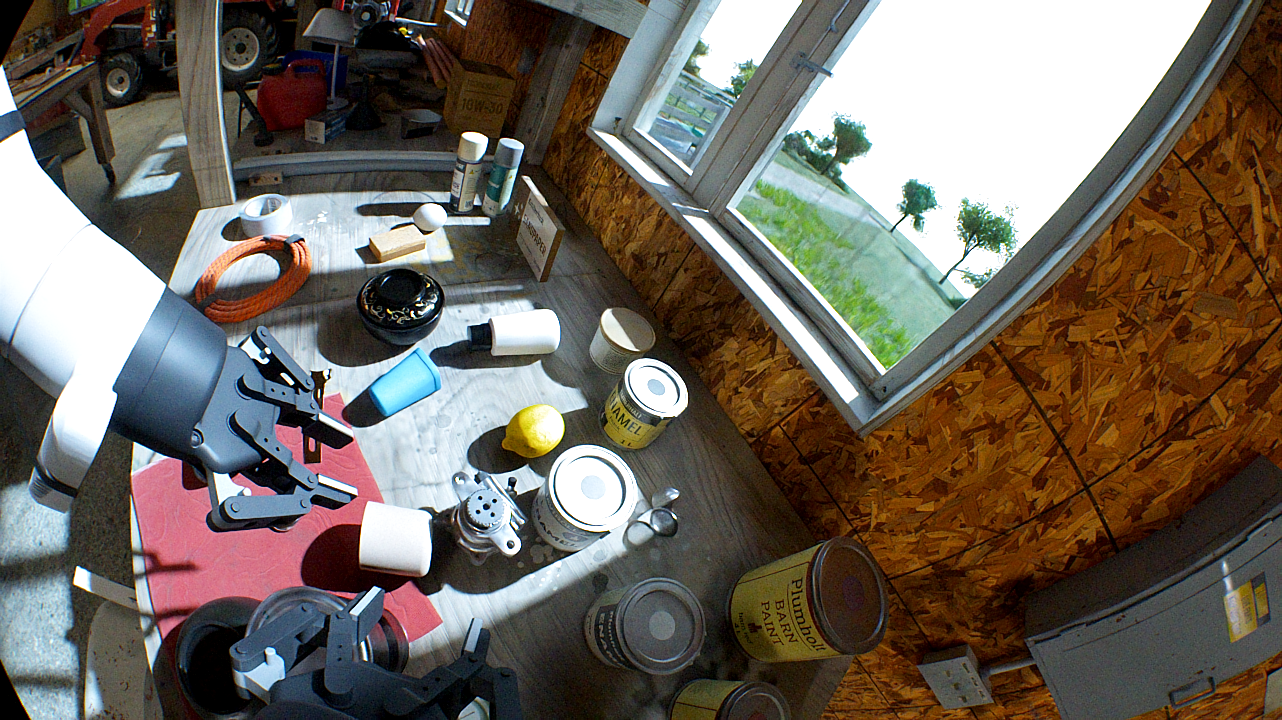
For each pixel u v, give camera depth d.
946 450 0.477
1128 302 0.243
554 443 0.507
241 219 0.415
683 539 0.554
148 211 0.862
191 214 1.085
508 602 0.379
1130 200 0.210
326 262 0.523
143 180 0.867
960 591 0.462
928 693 0.497
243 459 0.113
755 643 0.432
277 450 0.136
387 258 0.598
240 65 1.711
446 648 0.307
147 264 0.793
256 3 1.392
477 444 0.494
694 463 0.666
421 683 0.103
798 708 0.420
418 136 0.939
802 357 0.633
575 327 0.744
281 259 0.468
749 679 0.432
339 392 0.418
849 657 0.518
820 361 0.632
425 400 0.490
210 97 0.269
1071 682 0.221
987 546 0.428
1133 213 0.213
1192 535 0.142
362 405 0.430
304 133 0.691
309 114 0.679
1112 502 0.272
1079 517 0.312
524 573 0.413
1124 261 0.238
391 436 0.430
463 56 1.743
